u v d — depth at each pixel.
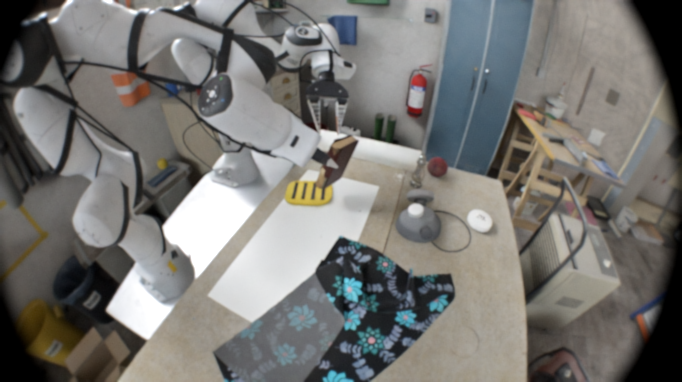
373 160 0.885
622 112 1.130
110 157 0.348
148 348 0.339
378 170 0.851
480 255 0.546
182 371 0.319
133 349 0.814
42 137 0.206
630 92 0.991
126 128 1.128
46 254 0.676
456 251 0.560
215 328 0.406
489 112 1.477
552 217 0.845
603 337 0.691
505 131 1.716
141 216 0.455
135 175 0.408
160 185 1.252
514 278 0.477
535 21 1.219
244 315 0.436
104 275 1.079
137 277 0.551
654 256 0.968
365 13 1.803
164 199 1.257
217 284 0.489
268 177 0.968
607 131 1.315
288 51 0.627
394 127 2.197
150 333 0.433
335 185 0.781
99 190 0.308
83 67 0.730
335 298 0.463
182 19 0.275
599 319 0.791
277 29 2.179
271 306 0.457
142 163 0.448
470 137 1.654
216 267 0.528
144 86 1.104
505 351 0.341
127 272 1.026
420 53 1.852
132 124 1.163
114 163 0.358
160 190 1.223
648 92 0.863
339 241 0.599
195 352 0.357
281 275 0.520
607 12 0.791
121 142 0.386
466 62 1.348
